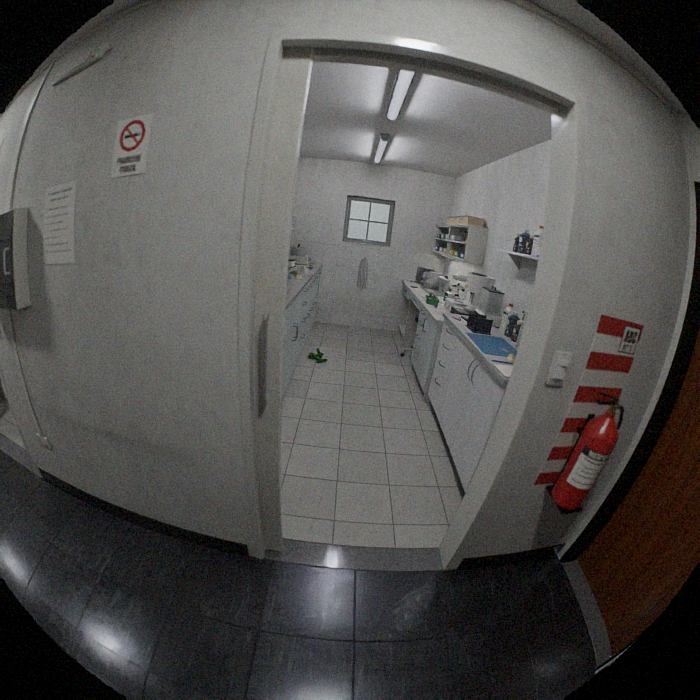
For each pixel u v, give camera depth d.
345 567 1.333
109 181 0.750
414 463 2.156
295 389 2.982
